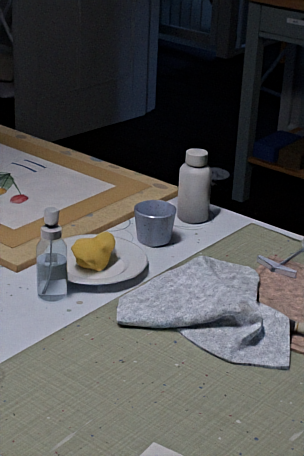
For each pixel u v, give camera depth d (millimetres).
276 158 3559
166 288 1066
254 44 3387
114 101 4441
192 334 1009
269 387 932
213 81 5307
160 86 5165
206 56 5843
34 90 4028
